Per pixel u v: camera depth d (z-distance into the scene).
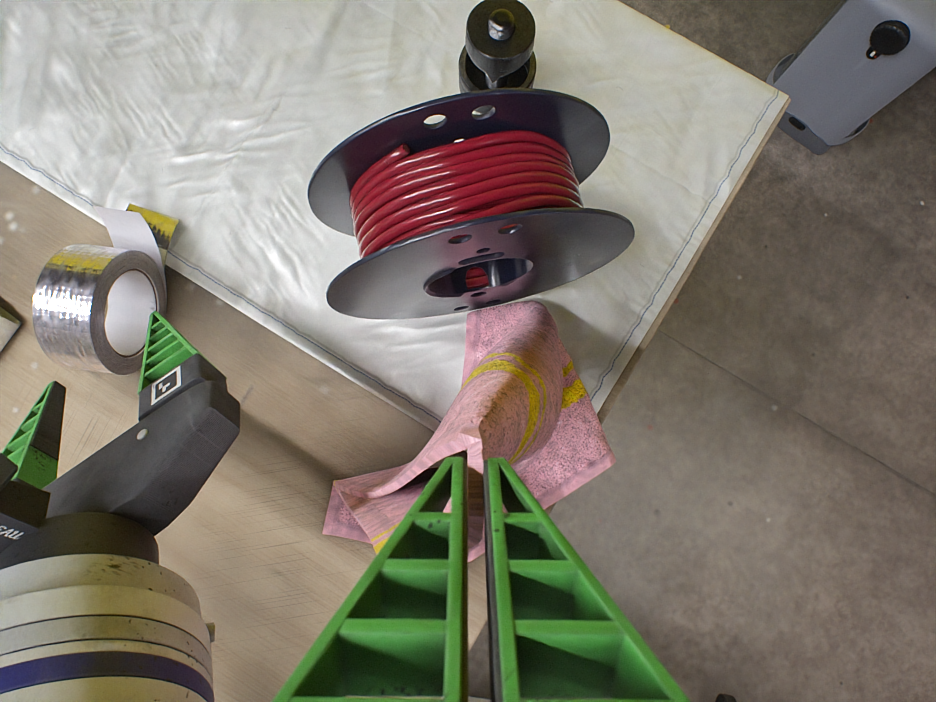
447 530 0.123
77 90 0.499
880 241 1.413
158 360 0.329
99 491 0.256
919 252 1.409
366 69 0.501
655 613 1.314
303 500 0.461
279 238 0.484
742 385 1.373
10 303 0.479
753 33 1.475
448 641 0.093
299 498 0.461
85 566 0.203
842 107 1.279
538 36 0.504
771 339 1.385
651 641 1.307
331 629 0.095
